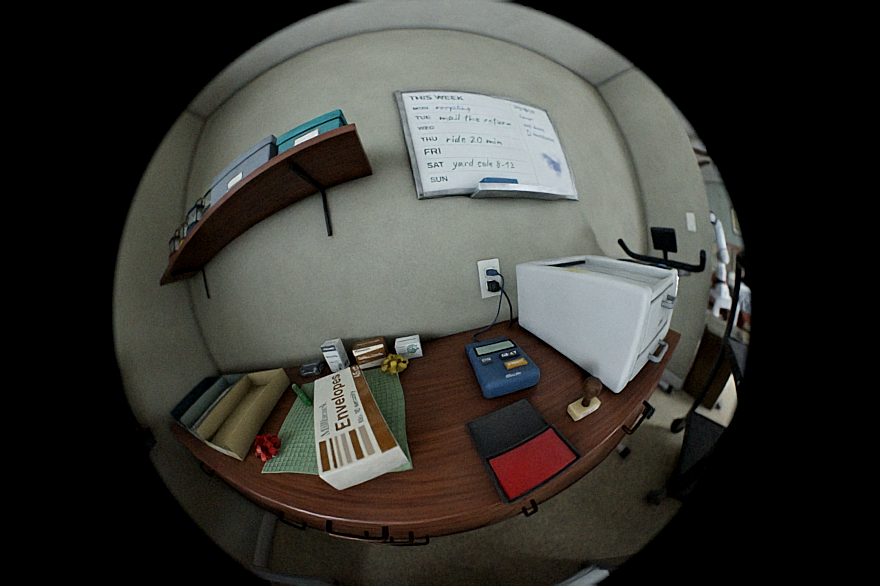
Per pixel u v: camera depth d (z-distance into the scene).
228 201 0.178
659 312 0.146
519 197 0.468
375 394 0.352
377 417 0.230
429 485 0.158
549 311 0.355
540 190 0.393
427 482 0.163
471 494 0.137
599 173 0.453
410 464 0.191
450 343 0.511
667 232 0.222
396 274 0.492
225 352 0.455
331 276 0.465
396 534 0.213
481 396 0.298
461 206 0.459
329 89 0.237
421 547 0.306
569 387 0.248
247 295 0.424
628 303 0.154
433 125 0.358
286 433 0.236
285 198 0.328
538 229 0.506
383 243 0.462
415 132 0.361
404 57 0.209
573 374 0.272
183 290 0.285
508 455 0.167
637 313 0.140
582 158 0.428
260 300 0.440
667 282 0.137
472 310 0.554
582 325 0.260
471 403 0.288
